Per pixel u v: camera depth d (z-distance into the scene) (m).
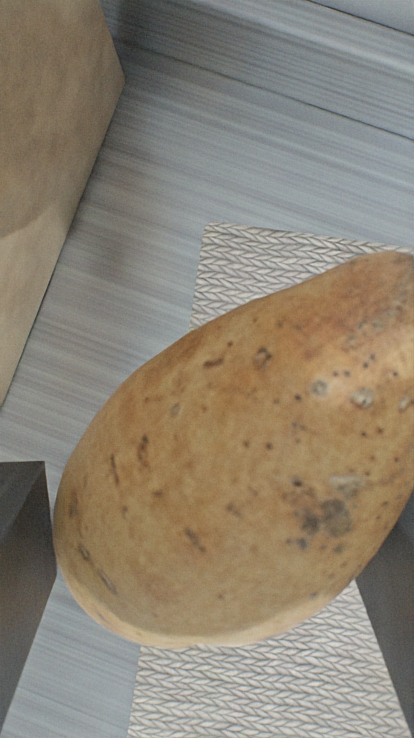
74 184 0.260
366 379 0.063
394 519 0.074
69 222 0.271
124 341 0.272
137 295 0.273
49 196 0.239
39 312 0.274
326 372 0.064
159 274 0.273
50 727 0.264
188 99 0.276
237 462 0.066
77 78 0.225
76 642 0.266
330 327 0.065
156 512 0.072
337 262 0.267
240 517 0.067
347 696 0.257
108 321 0.272
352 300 0.065
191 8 0.234
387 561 0.089
